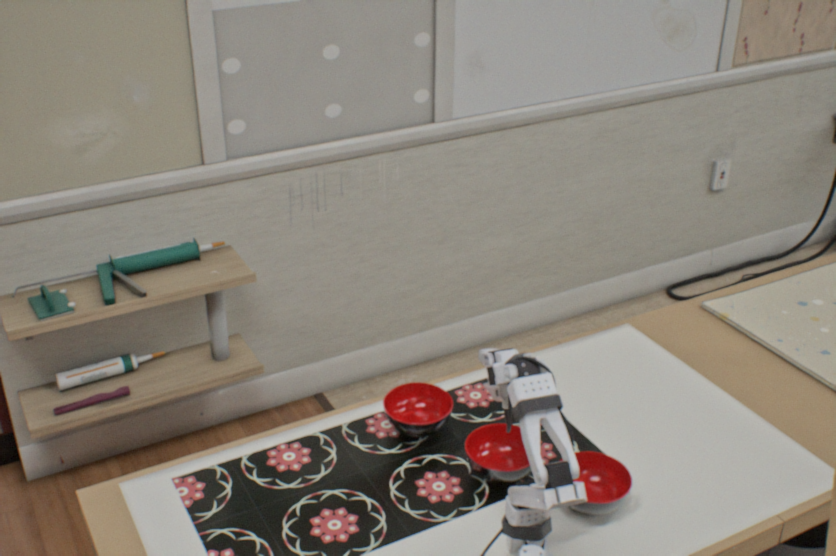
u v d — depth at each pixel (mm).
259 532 1371
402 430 1525
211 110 2544
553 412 1184
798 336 1832
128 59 2393
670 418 1614
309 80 2657
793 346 1796
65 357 2655
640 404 1649
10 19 2223
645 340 1830
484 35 2873
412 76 2812
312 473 1484
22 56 2269
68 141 2407
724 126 3554
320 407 3067
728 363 1762
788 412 1631
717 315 1907
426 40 2783
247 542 1353
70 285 2539
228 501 1427
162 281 2561
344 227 2922
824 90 3744
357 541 1356
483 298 3331
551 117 3118
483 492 1448
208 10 2426
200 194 2644
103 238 2561
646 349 1802
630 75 3222
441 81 2855
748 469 1499
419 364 3287
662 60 3264
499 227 3227
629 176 3424
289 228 2829
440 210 3074
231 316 2861
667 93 3318
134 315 2703
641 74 3244
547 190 3261
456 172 3041
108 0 2310
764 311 1914
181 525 1384
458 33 2826
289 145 2713
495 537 1276
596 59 3122
